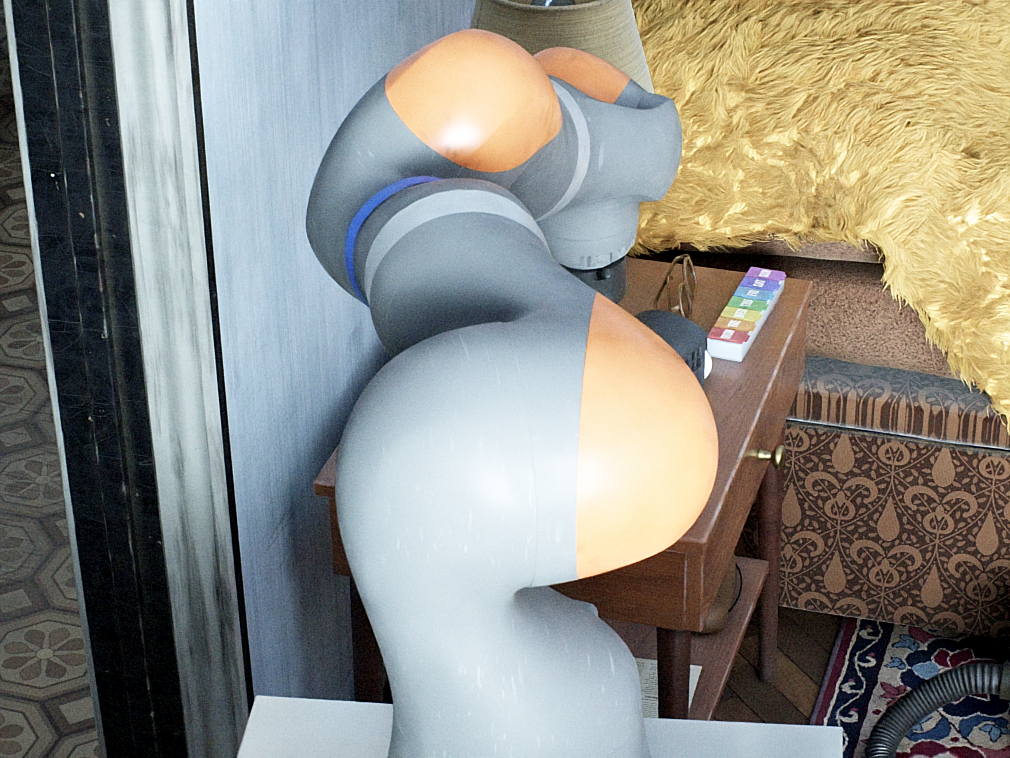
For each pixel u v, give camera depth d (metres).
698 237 2.972
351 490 1.515
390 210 1.735
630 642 2.904
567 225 2.272
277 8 2.392
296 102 2.480
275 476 2.571
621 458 1.482
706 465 1.521
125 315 2.365
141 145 2.256
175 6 2.167
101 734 2.670
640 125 2.164
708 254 3.069
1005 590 3.098
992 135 3.039
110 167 2.283
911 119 2.894
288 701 1.916
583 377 1.494
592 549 1.504
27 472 3.634
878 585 3.153
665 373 1.525
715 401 2.645
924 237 2.902
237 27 2.300
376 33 2.688
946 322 2.946
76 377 2.422
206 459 2.417
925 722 3.063
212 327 2.343
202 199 2.275
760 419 2.634
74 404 2.440
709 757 1.846
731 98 2.951
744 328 2.734
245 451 2.476
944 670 3.158
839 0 3.127
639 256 3.085
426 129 1.832
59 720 3.106
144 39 2.191
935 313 2.954
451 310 1.647
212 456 2.409
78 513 2.511
